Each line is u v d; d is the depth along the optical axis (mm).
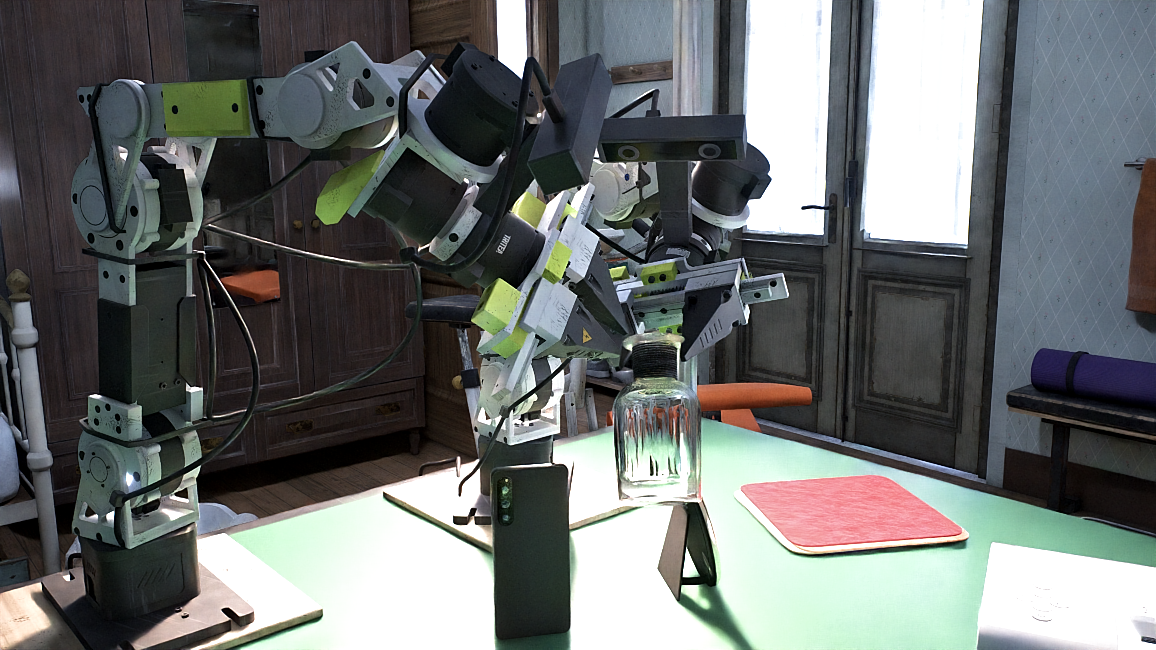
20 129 2943
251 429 3525
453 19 3672
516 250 672
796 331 4251
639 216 945
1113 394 3003
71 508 3489
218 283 831
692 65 1430
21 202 2966
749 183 831
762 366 4428
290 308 3566
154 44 3145
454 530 1069
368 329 3775
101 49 3048
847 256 3995
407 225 659
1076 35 3157
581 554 1013
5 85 2899
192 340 850
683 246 843
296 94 656
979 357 3604
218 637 833
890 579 945
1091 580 747
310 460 3987
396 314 3845
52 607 895
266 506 3475
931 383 3773
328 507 1166
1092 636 666
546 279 684
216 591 898
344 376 3735
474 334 3853
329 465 3920
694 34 1419
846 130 3924
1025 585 740
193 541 881
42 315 3048
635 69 4680
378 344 3812
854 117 3869
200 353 3379
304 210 3542
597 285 724
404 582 953
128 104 735
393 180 638
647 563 988
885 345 3911
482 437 1146
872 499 1136
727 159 795
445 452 4066
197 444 870
